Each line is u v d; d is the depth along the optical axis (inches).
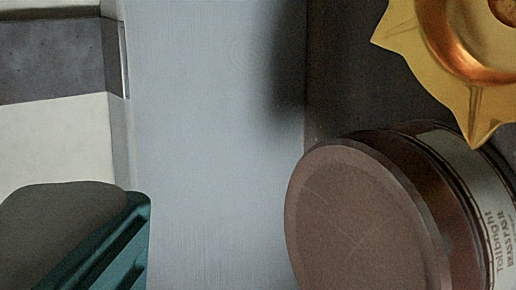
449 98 6.47
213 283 11.60
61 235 2.14
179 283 11.16
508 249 8.05
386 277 8.29
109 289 2.25
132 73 9.64
